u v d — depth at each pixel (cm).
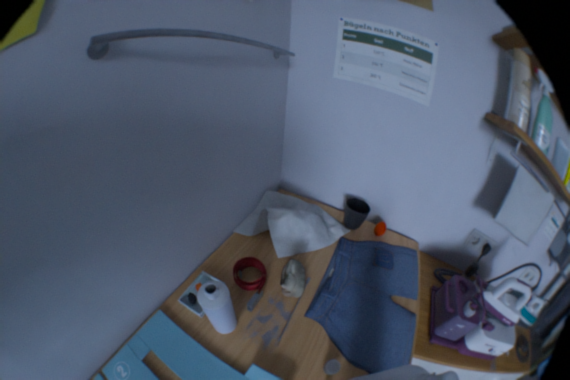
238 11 24.4
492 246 36.8
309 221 56.6
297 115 59.2
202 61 26.2
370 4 24.0
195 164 36.8
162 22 15.7
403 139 44.9
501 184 27.9
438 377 9.1
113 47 12.7
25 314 10.1
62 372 14.6
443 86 28.3
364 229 61.5
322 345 34.0
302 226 56.0
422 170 45.9
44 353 11.9
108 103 17.0
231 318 32.3
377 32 29.6
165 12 14.7
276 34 37.5
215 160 41.5
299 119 59.7
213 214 48.4
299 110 57.8
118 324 29.5
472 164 33.6
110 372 23.4
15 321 7.7
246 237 57.5
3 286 6.8
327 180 67.6
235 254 52.5
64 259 17.7
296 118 60.0
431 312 38.6
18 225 9.9
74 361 18.2
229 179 48.9
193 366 29.0
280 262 50.9
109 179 22.0
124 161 23.2
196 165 37.1
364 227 62.2
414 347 30.2
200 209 43.3
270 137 58.6
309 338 35.4
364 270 47.9
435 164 42.2
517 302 16.4
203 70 27.5
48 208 14.1
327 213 66.9
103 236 23.6
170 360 29.1
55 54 6.2
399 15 22.0
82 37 8.0
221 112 36.6
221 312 28.1
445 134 35.6
